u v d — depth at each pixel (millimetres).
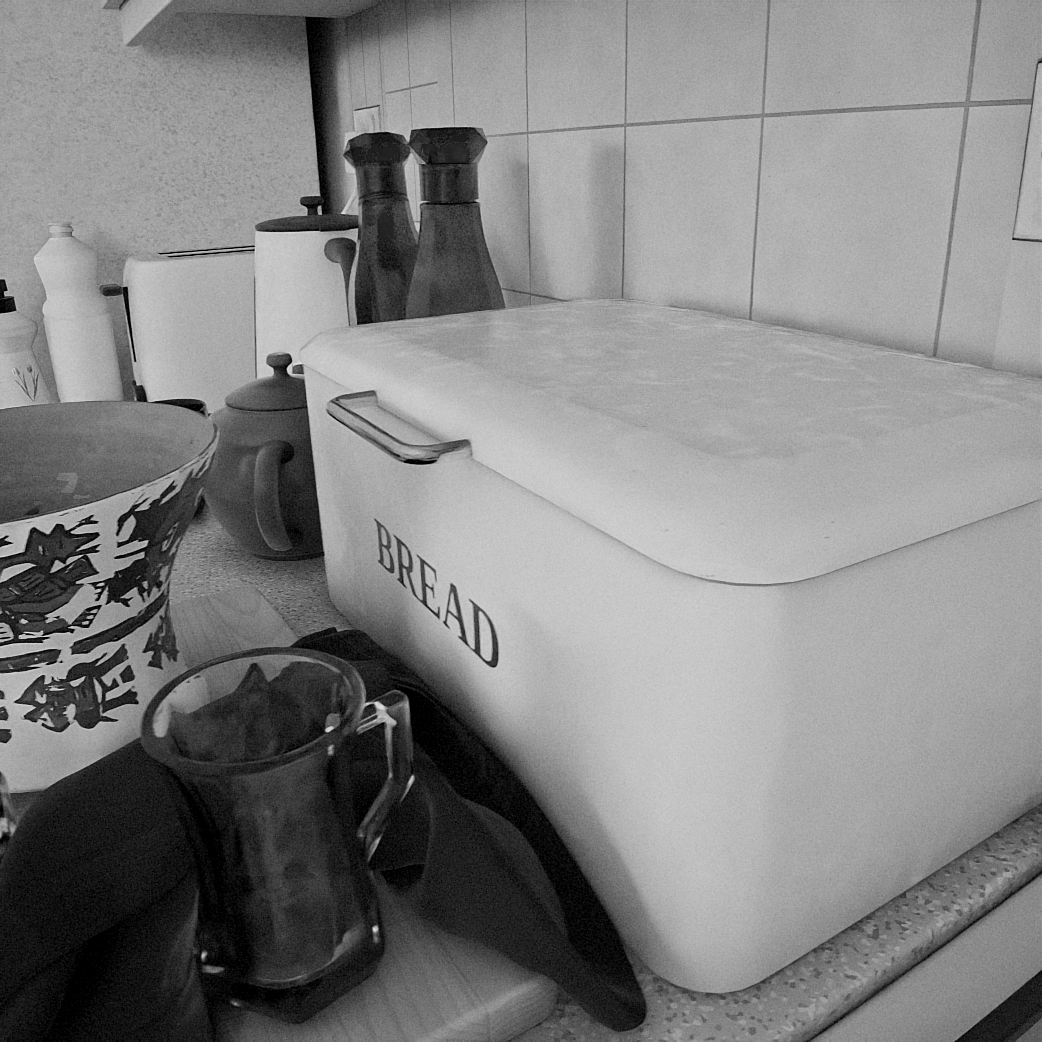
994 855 362
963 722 321
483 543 360
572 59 741
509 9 805
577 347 455
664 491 265
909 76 481
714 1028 293
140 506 328
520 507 326
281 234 834
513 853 302
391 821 331
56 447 442
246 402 625
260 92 1157
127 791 311
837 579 252
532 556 325
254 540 642
